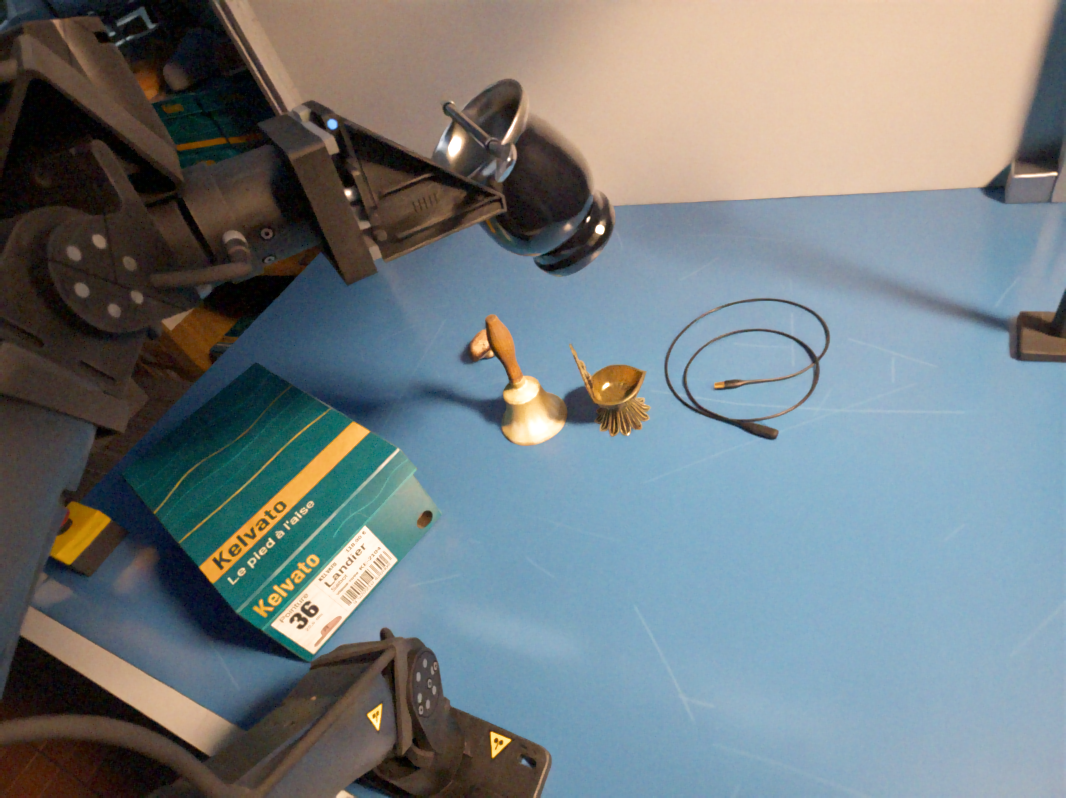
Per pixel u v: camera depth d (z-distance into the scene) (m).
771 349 0.697
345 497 0.578
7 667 0.207
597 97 0.882
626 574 0.569
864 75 0.729
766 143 0.833
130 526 0.840
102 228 0.249
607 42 0.820
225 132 1.326
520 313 0.890
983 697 0.428
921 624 0.469
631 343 0.775
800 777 0.429
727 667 0.490
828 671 0.467
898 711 0.437
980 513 0.509
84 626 0.740
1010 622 0.452
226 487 0.643
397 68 0.983
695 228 0.897
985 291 0.659
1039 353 0.578
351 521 0.584
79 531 0.779
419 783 0.457
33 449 0.218
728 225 0.877
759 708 0.464
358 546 0.605
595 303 0.852
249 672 0.625
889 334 0.660
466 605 0.599
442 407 0.805
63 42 0.261
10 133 0.248
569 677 0.522
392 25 0.931
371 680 0.369
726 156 0.869
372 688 0.388
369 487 0.588
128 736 0.208
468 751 0.492
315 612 0.592
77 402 0.233
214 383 1.023
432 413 0.804
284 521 0.582
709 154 0.877
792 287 0.753
